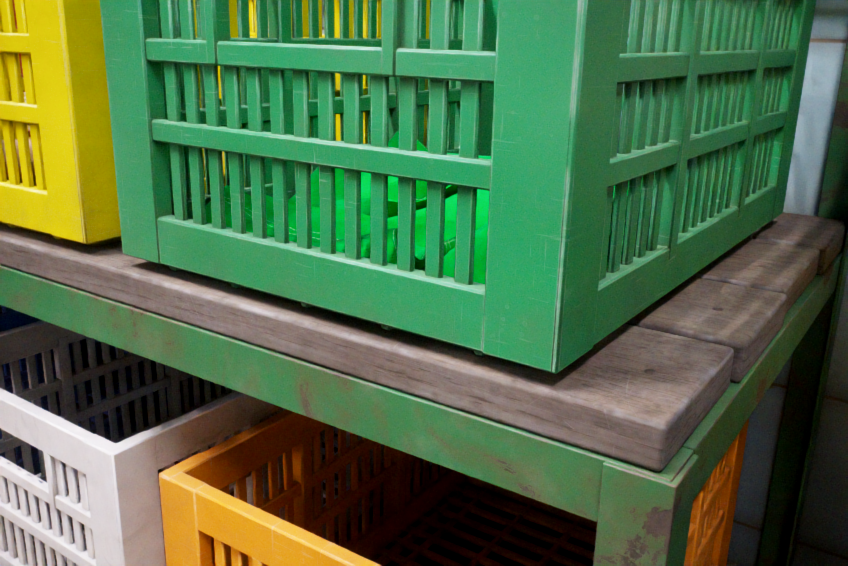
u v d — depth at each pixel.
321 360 0.407
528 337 0.336
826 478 0.733
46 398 0.884
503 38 0.311
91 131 0.499
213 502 0.516
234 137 0.413
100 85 0.498
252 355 0.435
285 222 0.411
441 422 0.371
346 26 0.604
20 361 0.855
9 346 0.785
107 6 0.445
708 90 0.445
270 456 0.619
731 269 0.518
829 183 0.669
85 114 0.494
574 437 0.334
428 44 0.690
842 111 0.651
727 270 0.515
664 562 0.319
